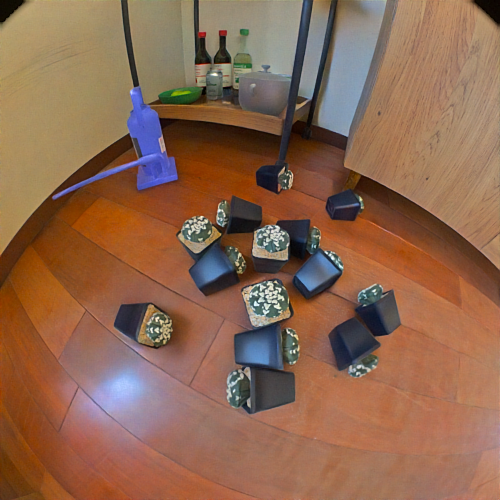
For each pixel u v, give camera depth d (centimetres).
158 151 48.2
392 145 33.8
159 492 18.3
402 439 23.4
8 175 25.7
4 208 28.3
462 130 19.9
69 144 41.9
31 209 38.6
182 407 27.4
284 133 44.5
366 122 32.9
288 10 30.9
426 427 23.7
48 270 37.6
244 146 67.6
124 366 29.6
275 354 26.7
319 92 57.7
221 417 27.1
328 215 50.7
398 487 17.2
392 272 42.8
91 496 13.7
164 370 30.3
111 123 52.7
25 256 39.2
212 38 48.5
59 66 20.1
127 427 24.1
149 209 48.7
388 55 17.8
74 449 18.9
